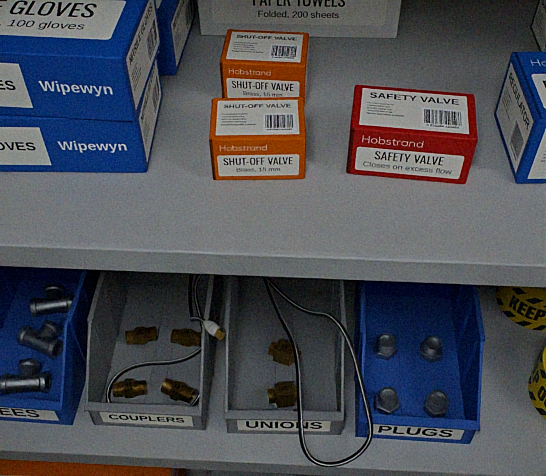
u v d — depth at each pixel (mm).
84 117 601
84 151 633
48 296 1037
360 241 596
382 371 981
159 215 617
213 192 636
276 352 969
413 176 640
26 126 612
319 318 1040
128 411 881
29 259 608
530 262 580
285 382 934
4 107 601
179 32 753
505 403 952
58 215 618
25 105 597
